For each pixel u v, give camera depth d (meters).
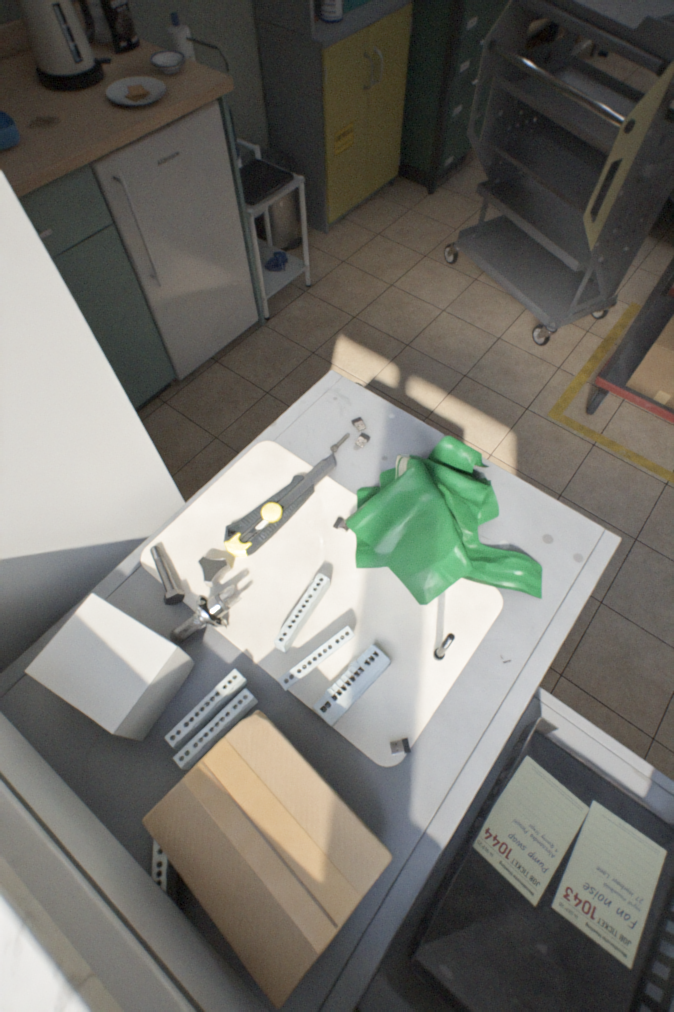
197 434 1.960
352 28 1.995
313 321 2.278
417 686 0.520
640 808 0.702
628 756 0.740
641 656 1.559
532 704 0.772
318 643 0.541
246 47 2.078
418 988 0.612
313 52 1.974
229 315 2.051
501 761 0.733
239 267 1.948
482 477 0.648
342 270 2.458
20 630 0.577
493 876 0.663
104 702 0.444
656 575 1.692
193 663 0.523
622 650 1.568
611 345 2.224
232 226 1.809
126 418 0.529
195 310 1.890
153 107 1.368
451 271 2.463
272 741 0.412
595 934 0.634
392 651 0.537
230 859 0.373
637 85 3.446
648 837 0.686
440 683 0.522
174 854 0.374
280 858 0.373
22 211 0.349
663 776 0.727
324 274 2.442
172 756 0.487
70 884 0.332
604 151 1.623
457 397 2.065
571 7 1.522
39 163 1.225
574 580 0.582
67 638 0.471
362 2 2.089
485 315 2.310
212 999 0.327
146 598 0.565
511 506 0.627
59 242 1.350
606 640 1.583
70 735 0.495
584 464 1.910
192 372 2.119
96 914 0.325
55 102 1.372
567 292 2.207
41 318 0.399
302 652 0.536
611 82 1.833
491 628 0.552
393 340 2.223
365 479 0.644
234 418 2.000
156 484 0.630
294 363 2.149
